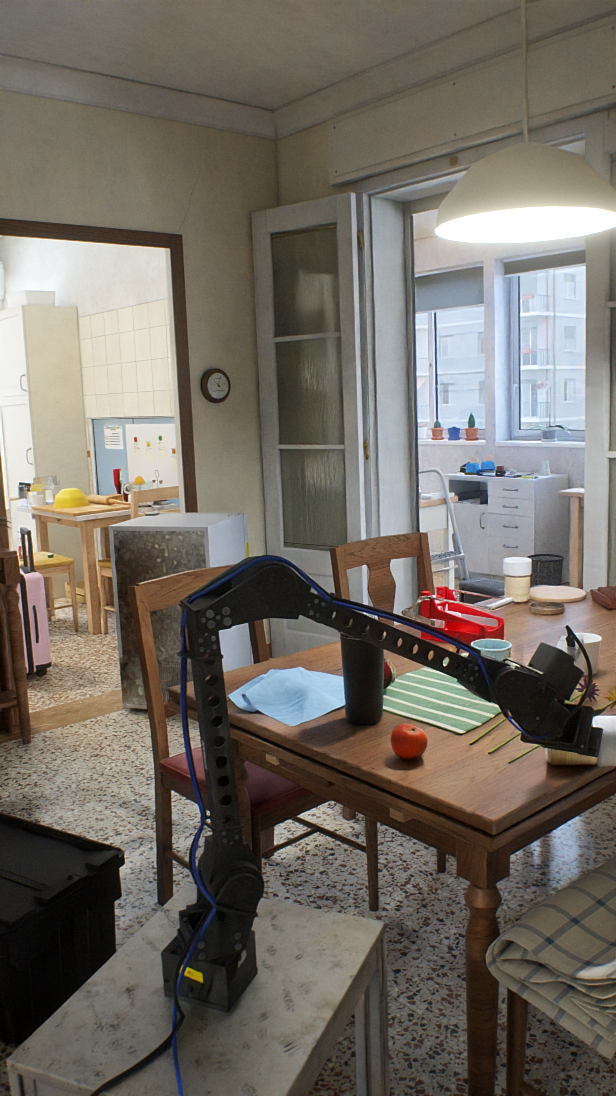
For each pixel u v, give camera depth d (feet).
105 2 9.998
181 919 3.807
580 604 8.417
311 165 14.178
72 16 10.320
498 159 5.859
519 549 20.334
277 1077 3.296
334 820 9.602
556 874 8.315
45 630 14.947
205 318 14.196
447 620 7.258
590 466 10.832
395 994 6.711
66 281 21.121
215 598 3.629
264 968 3.965
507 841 4.323
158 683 7.673
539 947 4.446
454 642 3.946
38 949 6.224
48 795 10.459
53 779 10.912
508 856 4.723
